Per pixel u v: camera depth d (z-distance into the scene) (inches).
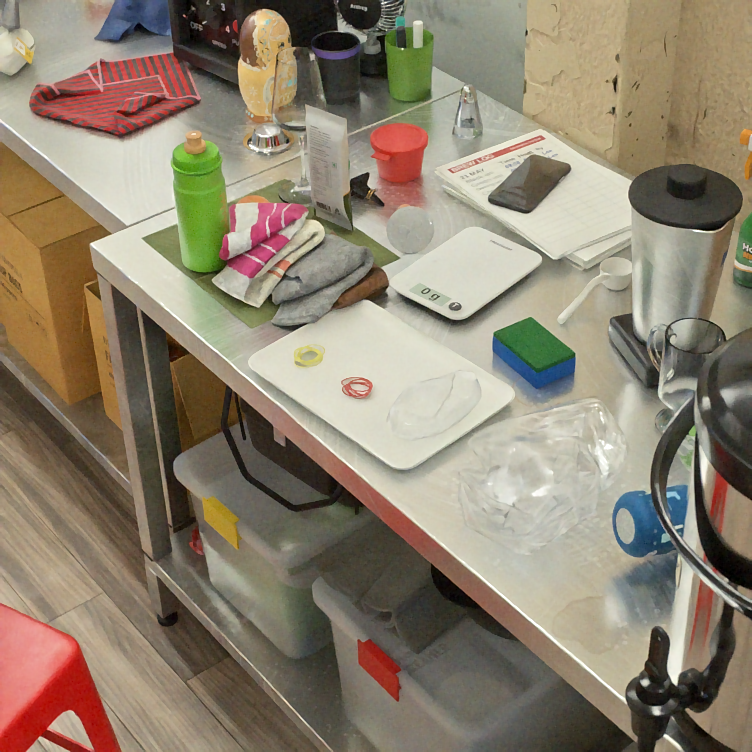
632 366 77.84
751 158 79.89
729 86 90.98
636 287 75.84
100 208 92.60
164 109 100.56
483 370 77.38
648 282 74.64
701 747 57.92
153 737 99.88
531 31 96.28
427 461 72.96
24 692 80.28
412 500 70.83
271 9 100.50
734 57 89.74
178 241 88.67
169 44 109.15
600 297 83.24
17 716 79.06
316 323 81.22
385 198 91.89
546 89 97.36
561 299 83.18
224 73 103.21
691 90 93.64
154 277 85.86
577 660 62.97
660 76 93.57
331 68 99.62
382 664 81.58
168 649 105.87
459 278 83.77
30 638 83.27
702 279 73.31
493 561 67.58
